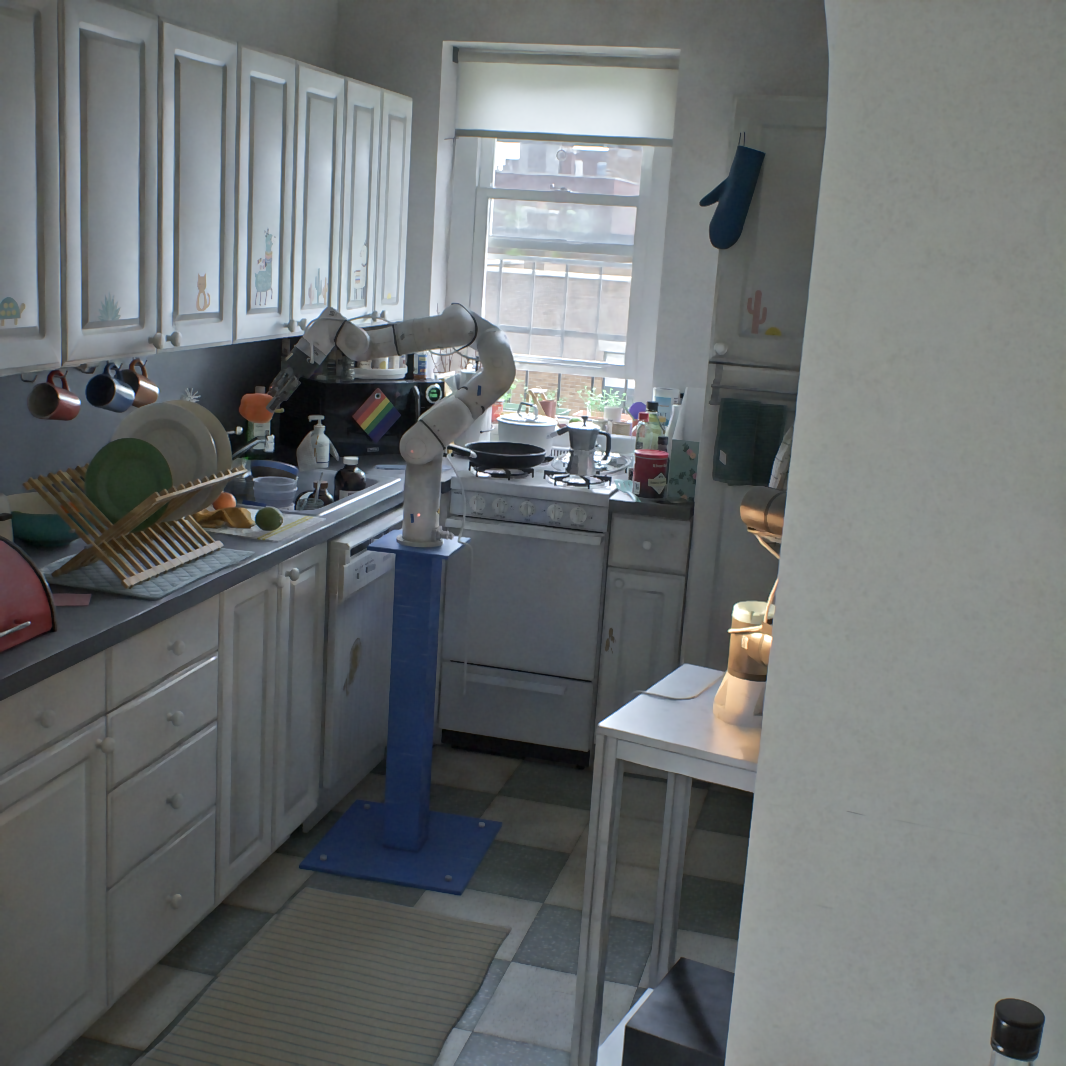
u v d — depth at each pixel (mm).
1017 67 934
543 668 4261
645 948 3292
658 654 4191
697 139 4449
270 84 3568
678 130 4459
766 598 4066
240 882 3471
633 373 4838
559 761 4351
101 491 2888
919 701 1037
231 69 3350
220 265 3427
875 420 1005
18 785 2330
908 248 975
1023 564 998
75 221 2795
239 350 4251
